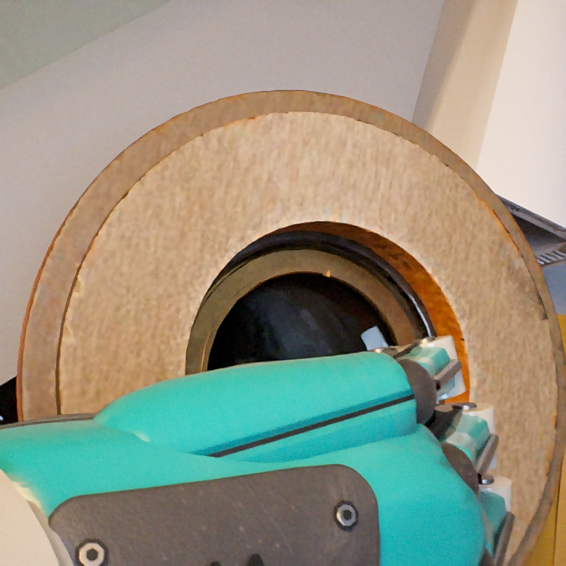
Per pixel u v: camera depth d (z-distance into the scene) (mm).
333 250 341
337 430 113
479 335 330
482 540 122
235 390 110
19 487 94
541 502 337
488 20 441
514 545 322
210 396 109
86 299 277
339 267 337
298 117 315
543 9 425
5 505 84
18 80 404
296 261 330
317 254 334
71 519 92
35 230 396
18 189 396
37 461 96
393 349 155
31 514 85
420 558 114
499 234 341
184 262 291
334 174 317
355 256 340
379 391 117
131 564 92
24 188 397
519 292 340
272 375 114
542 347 340
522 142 408
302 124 316
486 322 332
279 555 101
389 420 117
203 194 297
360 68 474
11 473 95
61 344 272
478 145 402
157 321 285
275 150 310
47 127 406
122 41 426
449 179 336
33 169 400
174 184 294
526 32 419
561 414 347
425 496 115
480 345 330
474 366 327
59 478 96
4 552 80
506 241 342
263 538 100
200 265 293
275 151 310
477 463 132
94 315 277
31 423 106
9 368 383
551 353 342
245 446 107
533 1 423
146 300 284
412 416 119
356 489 109
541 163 410
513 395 332
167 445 103
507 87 409
